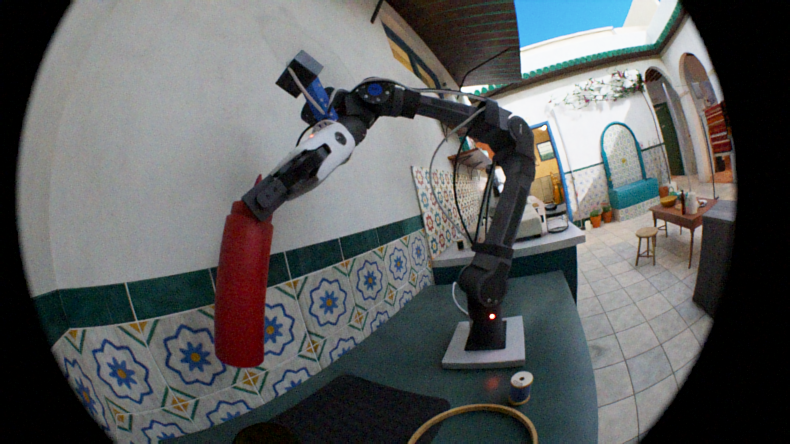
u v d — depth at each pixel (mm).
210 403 172
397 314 591
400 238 730
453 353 322
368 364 367
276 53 463
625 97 2013
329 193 524
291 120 473
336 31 712
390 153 807
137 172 197
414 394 253
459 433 151
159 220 220
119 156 169
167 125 244
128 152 184
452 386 251
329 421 208
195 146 287
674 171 2042
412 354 376
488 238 361
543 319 329
